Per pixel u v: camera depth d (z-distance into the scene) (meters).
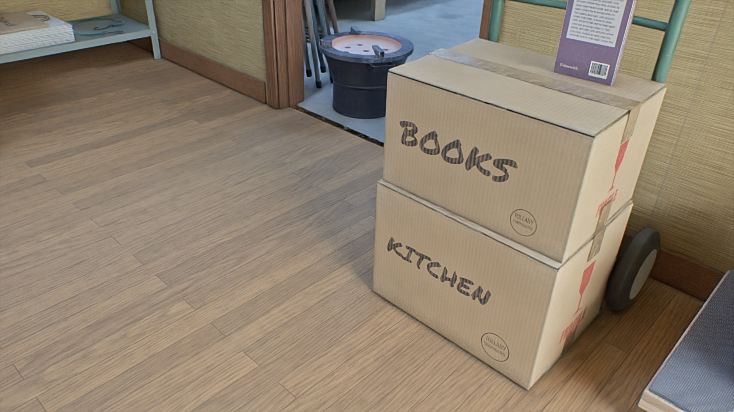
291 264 1.436
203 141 2.012
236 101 2.334
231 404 1.073
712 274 1.328
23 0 2.598
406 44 2.211
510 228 1.014
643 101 0.971
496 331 1.114
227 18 2.304
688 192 1.311
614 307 1.266
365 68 2.087
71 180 1.754
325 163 1.901
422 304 1.241
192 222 1.581
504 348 1.116
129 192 1.705
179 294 1.329
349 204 1.687
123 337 1.210
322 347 1.201
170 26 2.634
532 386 1.132
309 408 1.071
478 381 1.138
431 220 1.126
